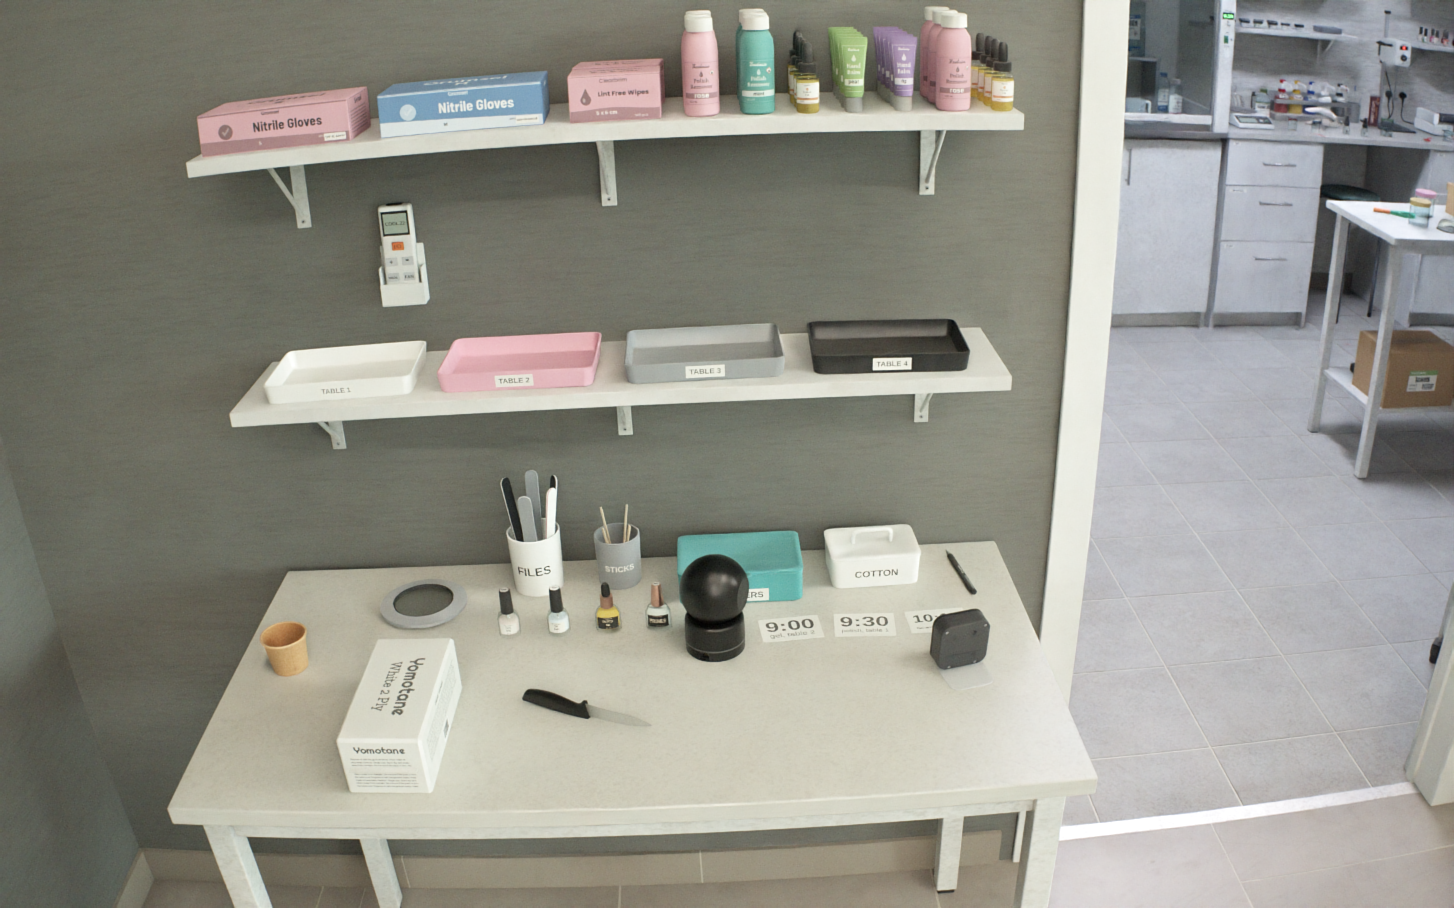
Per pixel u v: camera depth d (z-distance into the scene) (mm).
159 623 2050
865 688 1672
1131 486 3878
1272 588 3282
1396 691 2810
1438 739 2398
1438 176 4942
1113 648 3057
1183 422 4326
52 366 1823
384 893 2245
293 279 1792
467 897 2322
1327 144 5486
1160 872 2326
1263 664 2956
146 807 2241
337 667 1734
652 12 1653
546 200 1765
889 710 1626
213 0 1593
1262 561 3418
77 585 2008
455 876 2328
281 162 1509
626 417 1921
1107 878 2323
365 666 1737
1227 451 4097
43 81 1616
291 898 2299
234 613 2048
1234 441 4170
